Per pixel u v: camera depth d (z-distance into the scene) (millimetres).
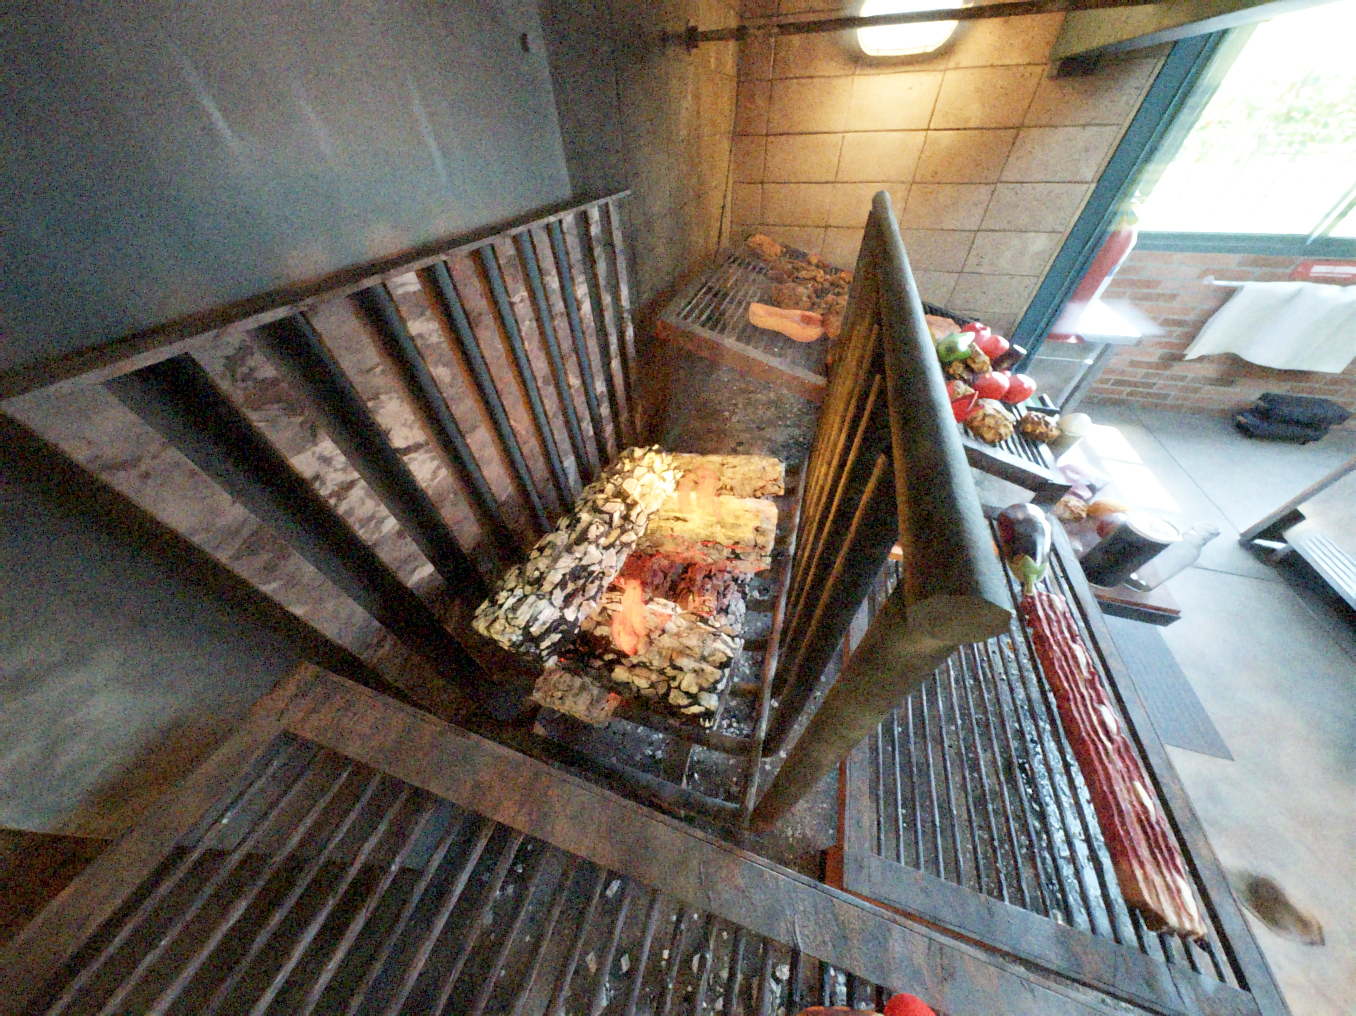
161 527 256
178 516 243
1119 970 394
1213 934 513
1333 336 2216
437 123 372
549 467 657
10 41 182
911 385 159
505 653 643
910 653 112
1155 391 2722
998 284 1361
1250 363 2477
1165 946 406
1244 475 2289
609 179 673
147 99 219
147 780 273
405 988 223
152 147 224
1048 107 1074
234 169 256
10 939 237
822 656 268
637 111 714
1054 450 1290
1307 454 2406
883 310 239
